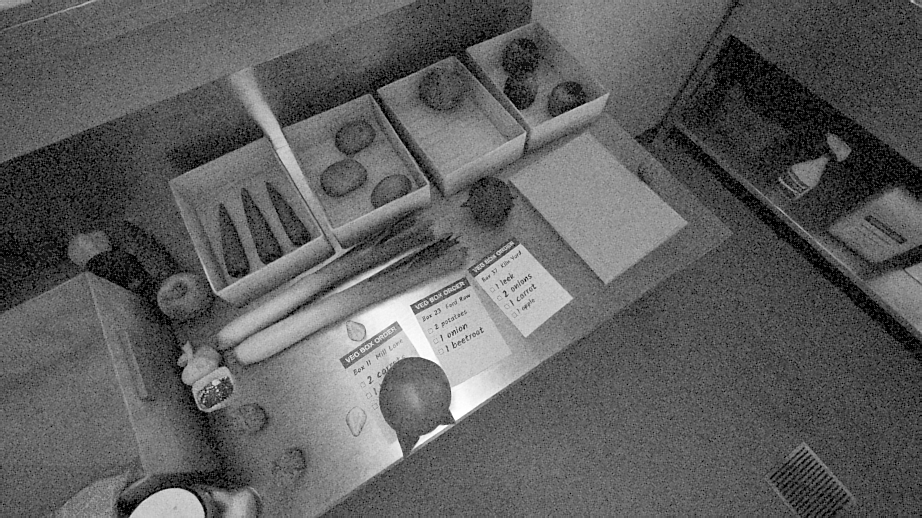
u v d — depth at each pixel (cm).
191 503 40.9
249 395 59.8
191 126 67.4
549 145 80.1
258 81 67.6
